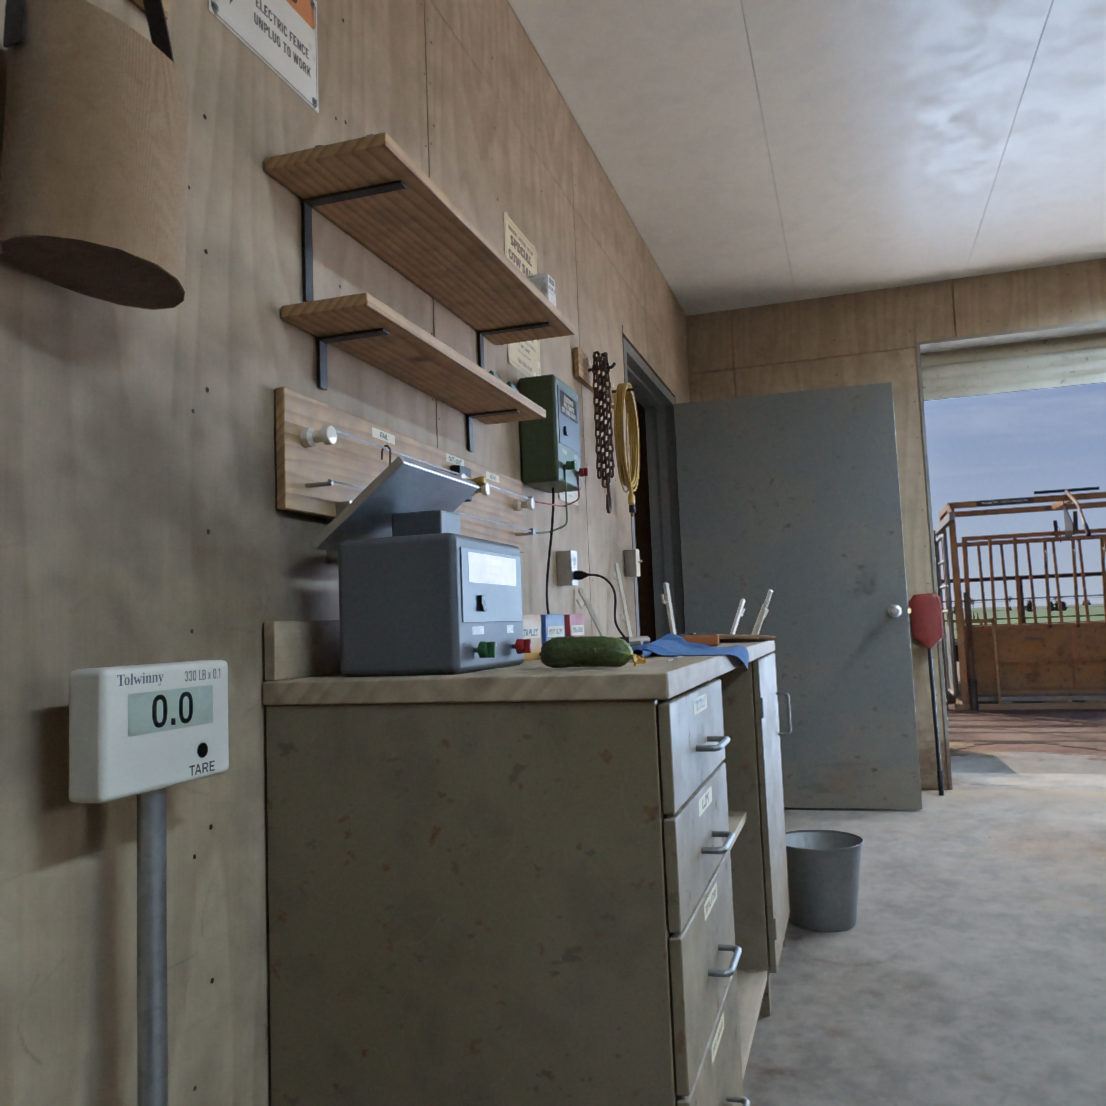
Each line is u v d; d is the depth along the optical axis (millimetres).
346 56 1794
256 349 1455
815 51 3068
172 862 1209
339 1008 1338
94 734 979
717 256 4768
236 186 1433
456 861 1299
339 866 1353
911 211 4324
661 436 5059
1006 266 5070
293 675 1453
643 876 1220
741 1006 2084
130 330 1198
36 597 1034
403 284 1969
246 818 1358
